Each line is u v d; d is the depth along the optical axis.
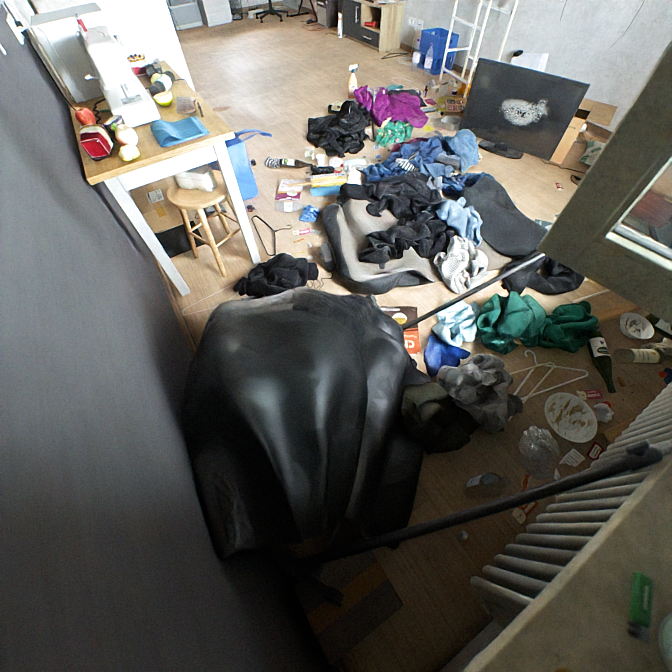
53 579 0.247
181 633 0.361
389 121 2.600
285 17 4.990
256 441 0.648
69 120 1.368
